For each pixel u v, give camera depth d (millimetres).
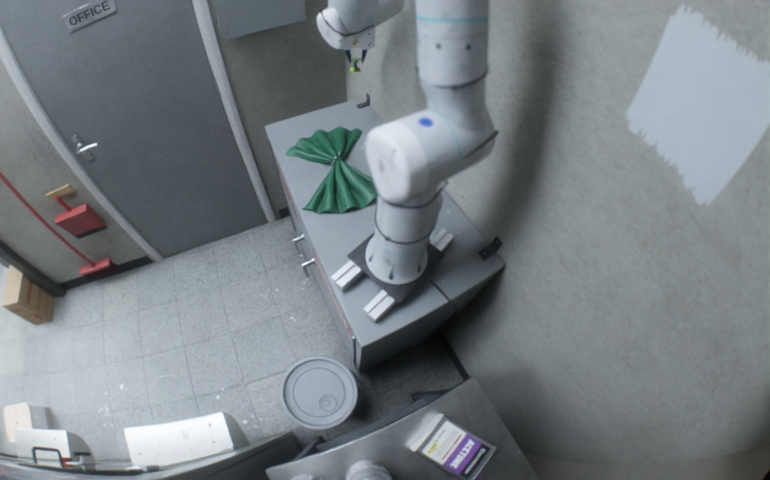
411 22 786
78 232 1214
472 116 406
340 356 1312
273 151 1182
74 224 1158
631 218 350
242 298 1544
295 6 998
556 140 479
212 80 1142
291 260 1721
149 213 1430
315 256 907
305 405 885
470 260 741
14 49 611
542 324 615
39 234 1119
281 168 1021
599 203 413
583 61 371
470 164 447
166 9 868
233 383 1195
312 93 1404
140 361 1215
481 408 546
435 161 399
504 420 867
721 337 152
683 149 240
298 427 1049
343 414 857
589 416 436
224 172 1490
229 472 402
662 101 258
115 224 1359
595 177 412
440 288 693
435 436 474
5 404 686
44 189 1007
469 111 401
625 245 367
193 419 704
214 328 1407
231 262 1711
